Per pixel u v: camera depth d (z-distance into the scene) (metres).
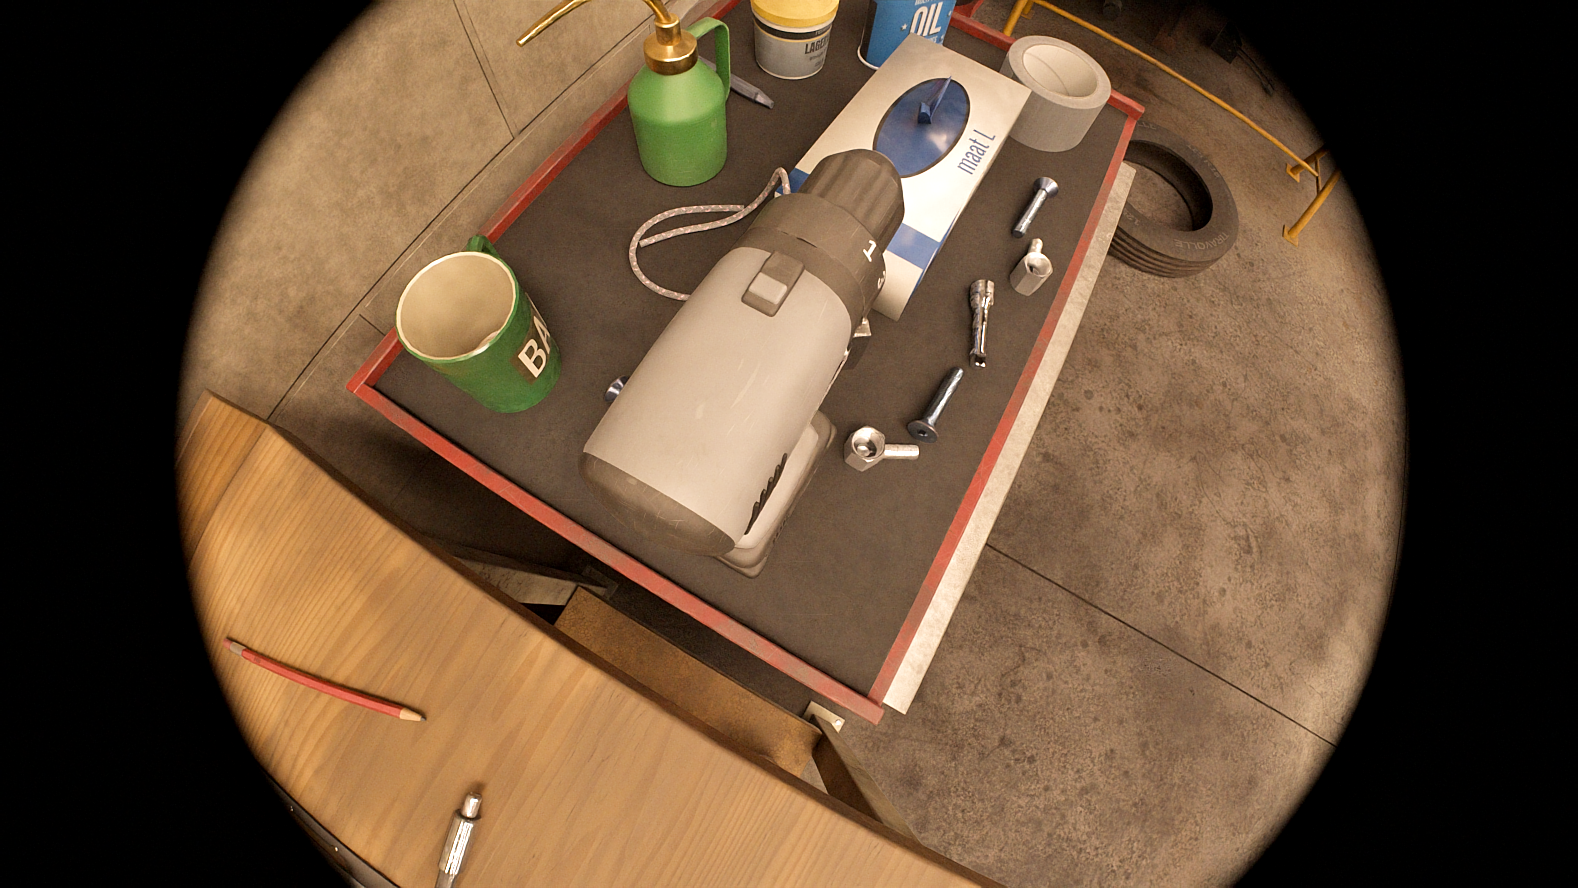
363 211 0.381
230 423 0.315
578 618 0.962
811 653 0.355
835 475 0.392
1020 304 0.447
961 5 1.060
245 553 0.322
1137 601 1.266
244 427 0.329
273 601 0.315
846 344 0.203
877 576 0.373
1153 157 1.707
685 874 0.292
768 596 0.364
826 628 0.361
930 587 0.376
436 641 0.319
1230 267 1.606
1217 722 1.189
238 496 0.332
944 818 1.099
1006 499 1.318
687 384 0.166
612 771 0.306
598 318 0.415
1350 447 1.450
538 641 0.325
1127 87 1.830
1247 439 1.422
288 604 0.316
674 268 0.433
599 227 0.440
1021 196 0.483
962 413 0.414
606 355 0.407
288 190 0.312
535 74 0.459
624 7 0.504
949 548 0.385
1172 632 1.248
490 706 0.311
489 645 0.321
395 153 0.379
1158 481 1.363
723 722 0.929
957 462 0.402
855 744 1.134
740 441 0.166
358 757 0.294
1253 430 1.433
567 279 0.424
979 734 1.155
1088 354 1.458
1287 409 1.465
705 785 0.308
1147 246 1.461
